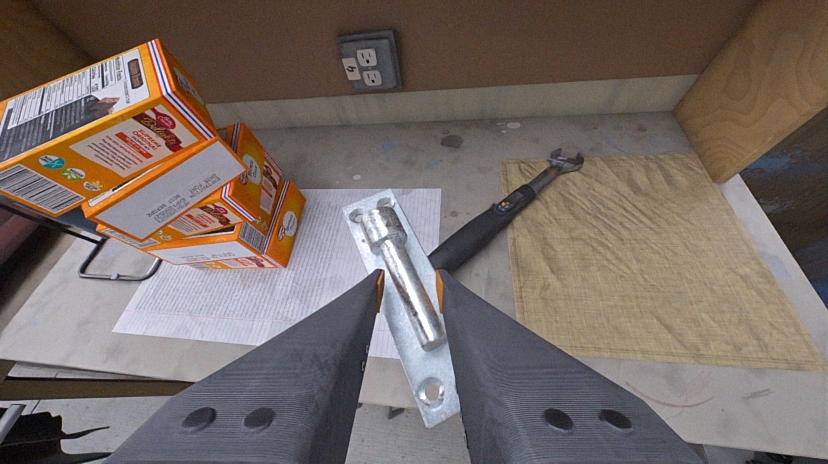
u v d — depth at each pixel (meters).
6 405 1.326
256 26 0.498
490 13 0.448
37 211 0.428
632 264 0.419
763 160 0.701
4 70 0.469
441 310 0.119
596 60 0.494
